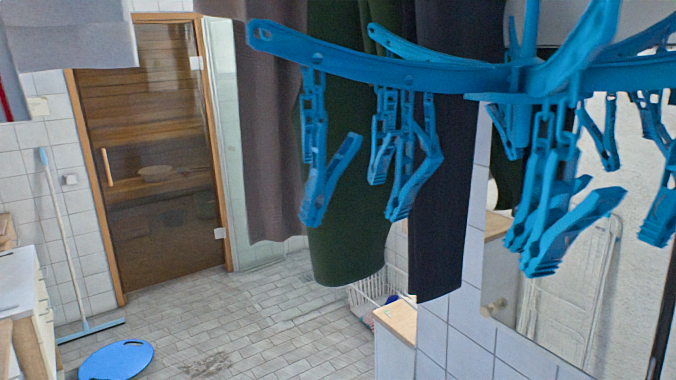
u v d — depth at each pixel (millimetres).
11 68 588
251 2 658
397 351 1589
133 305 3344
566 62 220
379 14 617
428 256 762
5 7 634
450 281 809
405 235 3150
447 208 758
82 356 2835
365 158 752
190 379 2597
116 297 3292
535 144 293
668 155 311
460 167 750
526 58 387
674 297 621
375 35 578
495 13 598
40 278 2286
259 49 277
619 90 331
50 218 2957
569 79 222
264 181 823
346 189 738
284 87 795
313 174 322
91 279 3182
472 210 1069
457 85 361
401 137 348
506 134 536
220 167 3460
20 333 1791
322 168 315
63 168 2925
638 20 587
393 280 3391
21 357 1815
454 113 714
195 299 3381
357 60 311
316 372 2602
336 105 695
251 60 757
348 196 743
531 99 357
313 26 661
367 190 768
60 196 2954
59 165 2908
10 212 2834
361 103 725
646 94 487
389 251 3357
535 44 386
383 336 1648
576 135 214
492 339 1102
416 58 517
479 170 1026
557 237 224
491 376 1132
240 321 3096
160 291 3511
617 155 479
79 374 2563
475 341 1154
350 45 688
